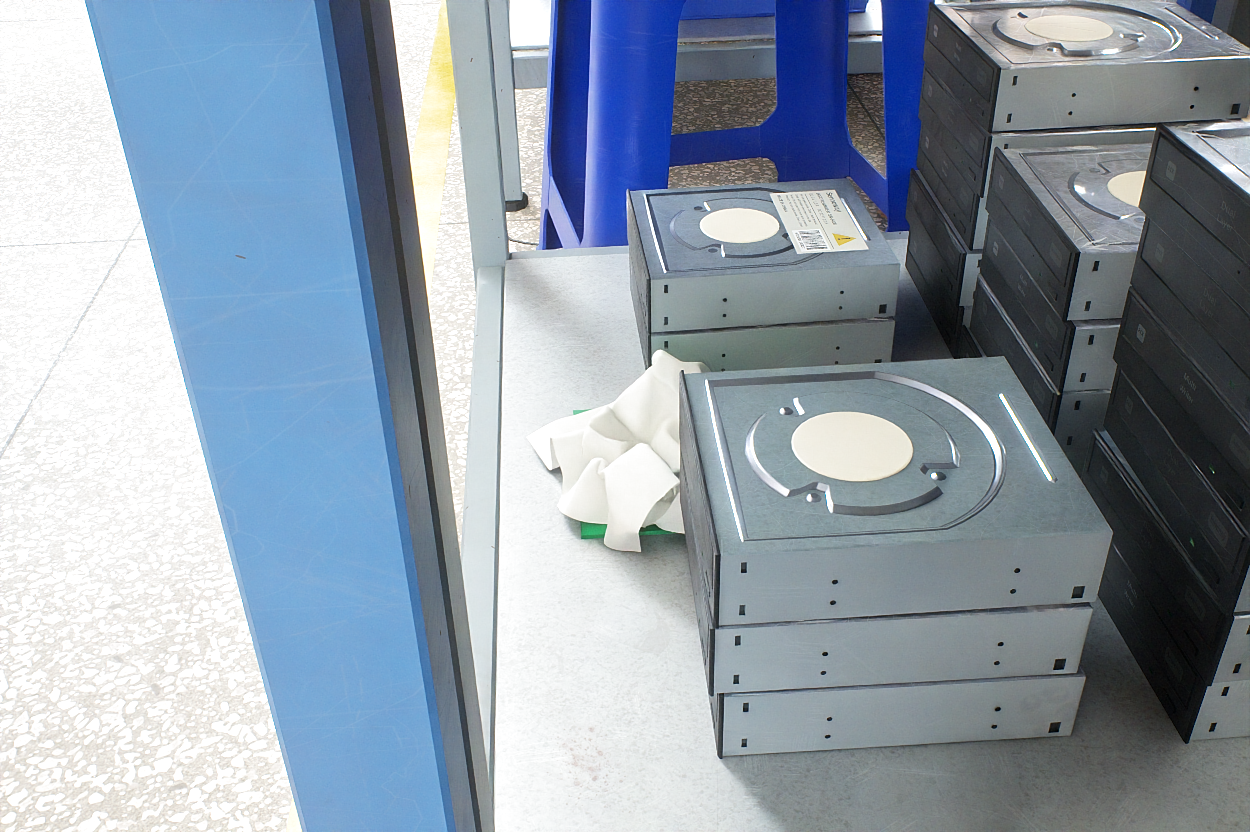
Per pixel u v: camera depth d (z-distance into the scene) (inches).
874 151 67.64
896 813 21.94
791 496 21.72
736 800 22.25
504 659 25.30
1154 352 23.19
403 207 11.64
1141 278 23.64
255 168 8.76
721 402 24.25
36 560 40.45
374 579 10.93
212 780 32.79
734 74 59.45
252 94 8.46
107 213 63.07
